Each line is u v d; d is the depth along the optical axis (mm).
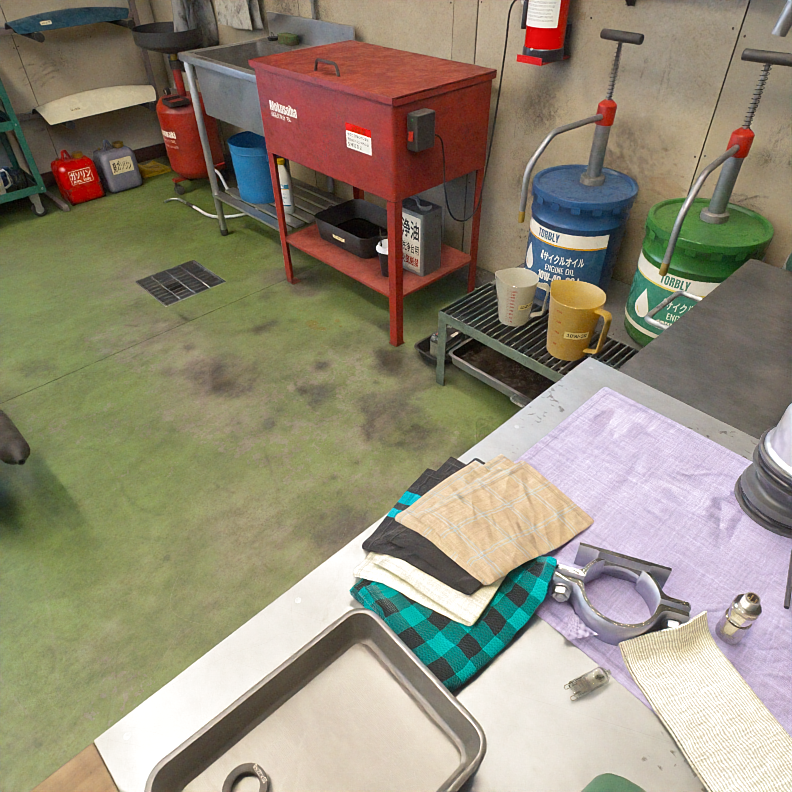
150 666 1337
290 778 421
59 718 1255
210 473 1778
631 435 680
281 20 2608
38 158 3424
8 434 1566
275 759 431
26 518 1658
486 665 482
